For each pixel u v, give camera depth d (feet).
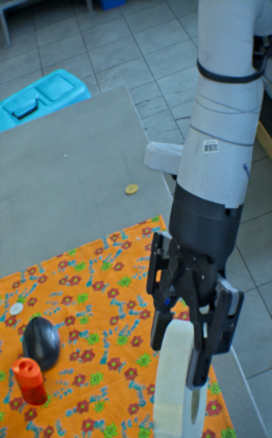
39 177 4.620
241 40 1.961
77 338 3.387
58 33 15.326
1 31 16.364
